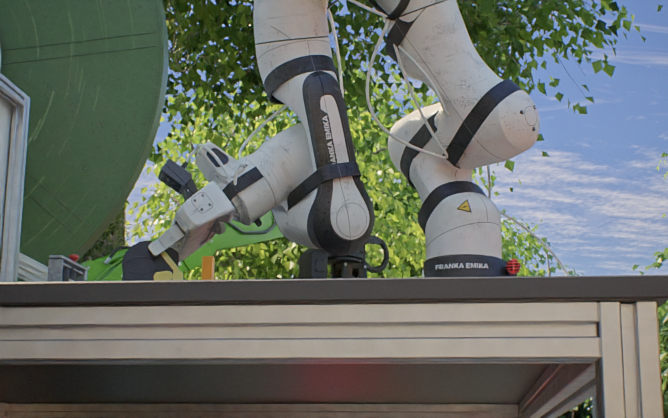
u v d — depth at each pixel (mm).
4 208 2634
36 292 961
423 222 1644
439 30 1604
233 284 943
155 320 954
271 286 939
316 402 2374
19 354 961
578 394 1388
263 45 1620
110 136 4647
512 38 14884
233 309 949
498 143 1583
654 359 901
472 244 1584
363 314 935
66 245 4563
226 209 1520
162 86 4683
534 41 15411
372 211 1604
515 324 930
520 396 2130
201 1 14849
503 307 924
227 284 944
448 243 1591
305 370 1596
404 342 926
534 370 1569
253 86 17999
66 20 4785
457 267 1573
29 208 4616
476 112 1584
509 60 17552
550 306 920
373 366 1525
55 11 4800
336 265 10360
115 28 4752
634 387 908
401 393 2070
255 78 17881
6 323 968
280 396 2183
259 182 1598
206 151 1603
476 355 918
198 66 15256
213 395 2167
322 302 939
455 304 929
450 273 1575
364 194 1595
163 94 4707
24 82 4743
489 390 1974
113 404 2464
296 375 1683
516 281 917
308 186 1599
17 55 4774
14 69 4761
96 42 4747
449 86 1601
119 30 4748
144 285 951
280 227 1684
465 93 1594
